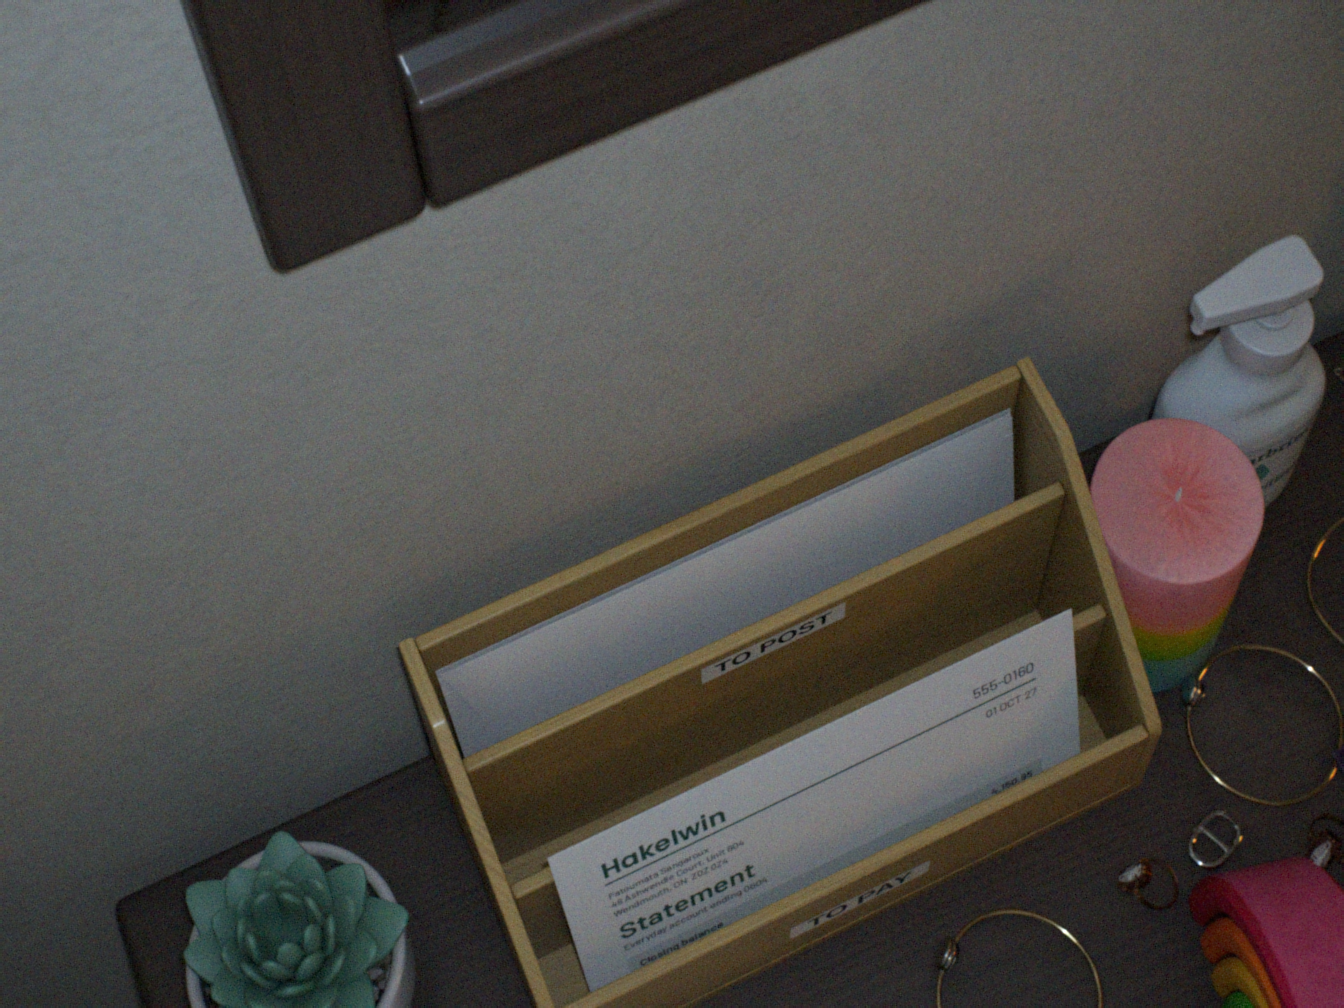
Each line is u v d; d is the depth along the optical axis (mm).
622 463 839
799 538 868
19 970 965
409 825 927
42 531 706
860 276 805
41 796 847
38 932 943
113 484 702
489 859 816
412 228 664
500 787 843
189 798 904
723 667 845
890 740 855
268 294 659
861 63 698
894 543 897
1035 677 867
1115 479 869
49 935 950
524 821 882
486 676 845
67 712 805
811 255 778
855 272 801
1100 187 831
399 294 688
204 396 686
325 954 818
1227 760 928
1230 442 875
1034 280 868
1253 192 891
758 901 882
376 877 849
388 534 804
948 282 838
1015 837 902
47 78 550
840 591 843
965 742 873
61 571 729
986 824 868
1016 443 893
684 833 839
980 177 787
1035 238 841
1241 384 880
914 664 935
